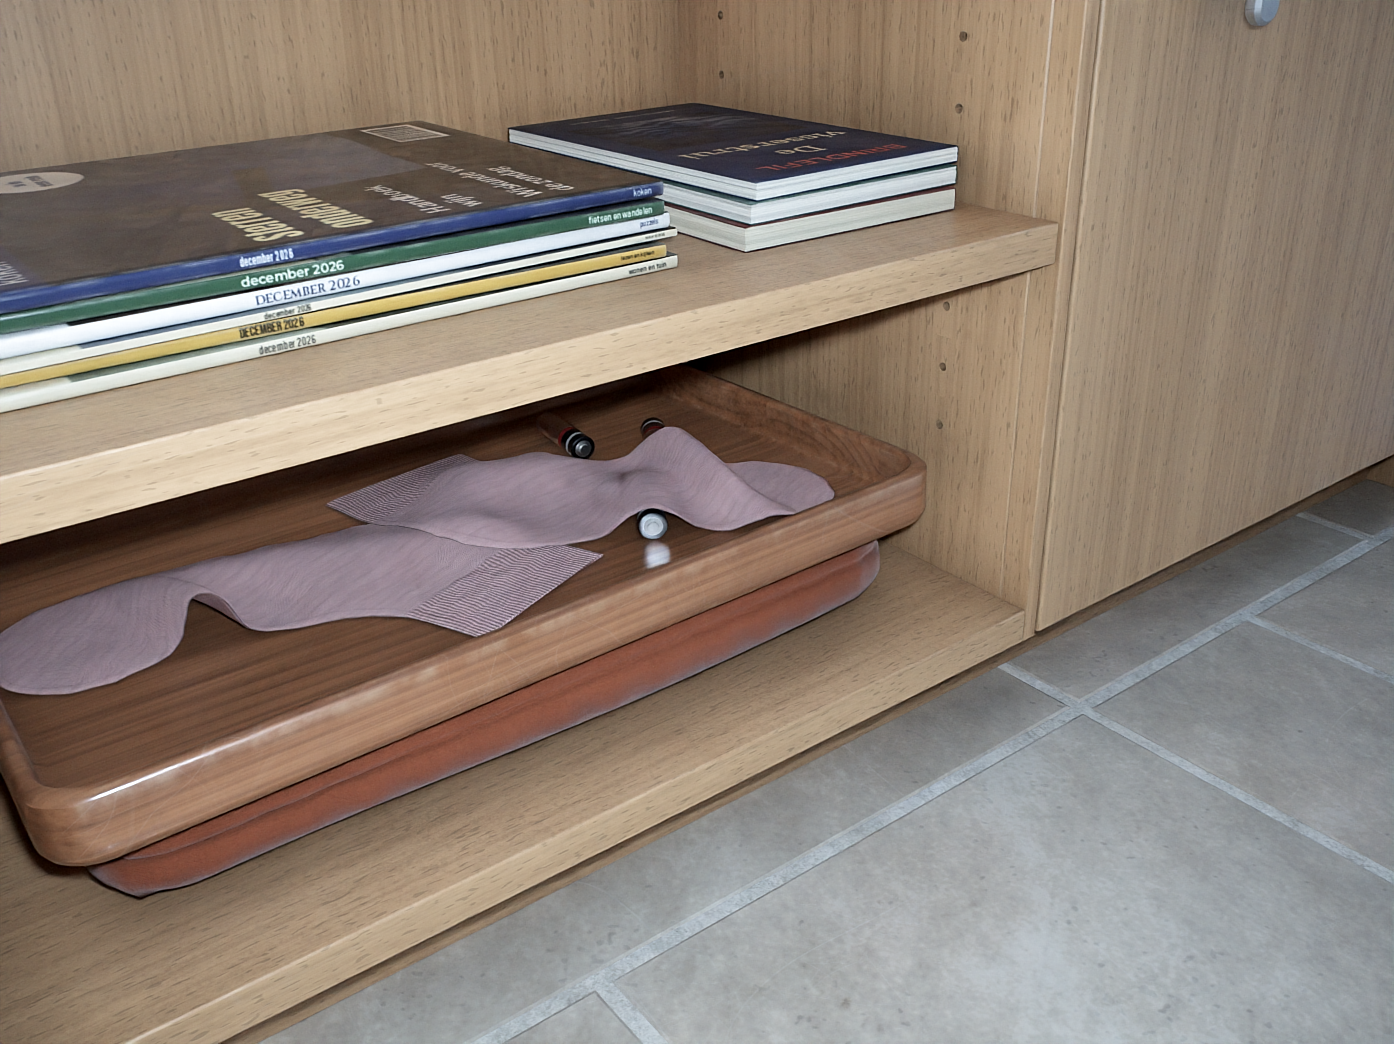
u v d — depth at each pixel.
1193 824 0.644
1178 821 0.646
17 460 0.351
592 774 0.545
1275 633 0.806
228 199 0.489
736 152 0.594
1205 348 0.681
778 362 0.769
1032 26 0.560
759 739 0.567
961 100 0.603
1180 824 0.644
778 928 0.585
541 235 0.476
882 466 0.660
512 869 0.501
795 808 0.662
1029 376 0.616
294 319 0.431
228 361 0.420
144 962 0.453
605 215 0.489
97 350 0.393
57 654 0.542
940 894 0.603
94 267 0.401
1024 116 0.577
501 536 0.612
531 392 0.435
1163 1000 0.543
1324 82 0.665
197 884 0.489
